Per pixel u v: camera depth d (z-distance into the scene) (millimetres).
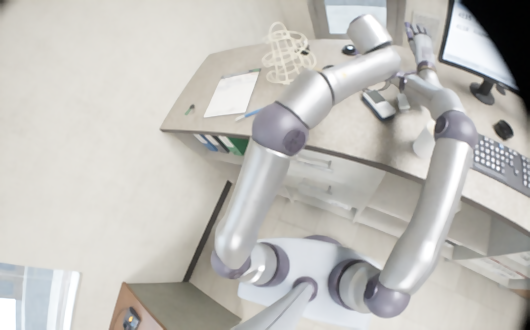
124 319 1005
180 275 1641
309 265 579
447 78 315
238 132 697
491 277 501
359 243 1160
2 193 453
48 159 591
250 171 313
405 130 399
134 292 1103
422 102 268
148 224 1191
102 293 1028
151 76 823
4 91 324
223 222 420
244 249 421
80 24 422
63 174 672
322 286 541
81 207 796
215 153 1302
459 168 179
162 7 638
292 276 596
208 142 1193
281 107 246
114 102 739
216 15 899
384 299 290
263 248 576
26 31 268
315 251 580
